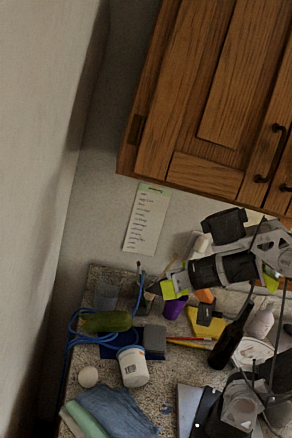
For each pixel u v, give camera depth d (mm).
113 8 587
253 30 351
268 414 494
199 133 402
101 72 642
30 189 297
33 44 183
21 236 304
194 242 827
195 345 703
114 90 661
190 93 387
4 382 338
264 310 811
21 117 209
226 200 464
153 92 391
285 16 351
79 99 455
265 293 938
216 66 375
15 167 228
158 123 390
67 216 769
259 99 397
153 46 367
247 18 345
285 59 367
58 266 822
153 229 804
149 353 637
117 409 452
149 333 690
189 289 406
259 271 358
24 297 389
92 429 394
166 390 543
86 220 778
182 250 840
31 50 183
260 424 494
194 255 804
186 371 613
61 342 934
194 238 824
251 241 345
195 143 415
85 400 449
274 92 385
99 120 685
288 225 828
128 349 561
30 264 388
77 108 461
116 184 749
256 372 423
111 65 638
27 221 317
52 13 197
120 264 838
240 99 388
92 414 422
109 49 623
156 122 389
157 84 371
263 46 361
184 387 547
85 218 776
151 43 365
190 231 819
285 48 363
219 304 909
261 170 429
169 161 413
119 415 439
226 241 373
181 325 794
